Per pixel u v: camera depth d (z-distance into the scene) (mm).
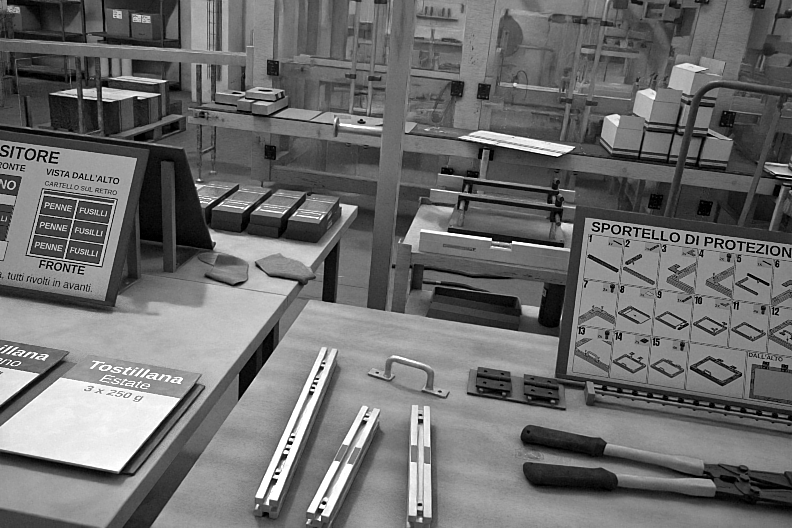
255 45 4795
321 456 1041
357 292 3753
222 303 1496
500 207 1859
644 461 1088
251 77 4883
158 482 2223
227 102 4666
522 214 2031
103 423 1041
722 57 4349
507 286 4025
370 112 4764
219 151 6465
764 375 1275
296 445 1011
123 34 8909
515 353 1404
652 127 4121
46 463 972
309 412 1092
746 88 2715
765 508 1022
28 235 1461
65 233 1454
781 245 1311
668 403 1231
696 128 4074
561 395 1258
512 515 959
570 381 1318
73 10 9442
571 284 1337
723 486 1034
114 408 1079
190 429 1105
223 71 8589
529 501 989
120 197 1456
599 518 969
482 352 1395
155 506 2122
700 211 4667
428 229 1933
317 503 902
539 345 1446
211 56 5136
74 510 893
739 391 1274
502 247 1847
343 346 1366
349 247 4391
